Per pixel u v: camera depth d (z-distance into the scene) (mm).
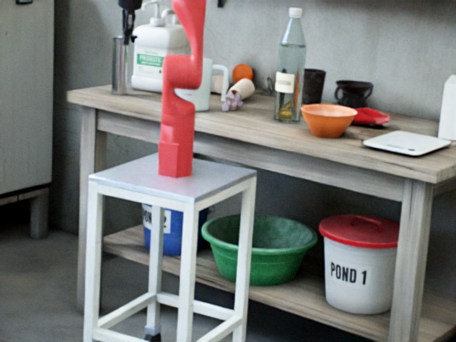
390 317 3000
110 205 4103
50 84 3999
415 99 3234
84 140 3326
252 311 3572
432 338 2875
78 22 4031
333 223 3068
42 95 3976
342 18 3337
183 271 2666
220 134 2957
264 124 2986
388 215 3363
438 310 3078
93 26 3988
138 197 2690
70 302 3554
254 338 3354
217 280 3198
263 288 3156
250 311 3571
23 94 3895
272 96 3433
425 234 2694
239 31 3586
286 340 3355
